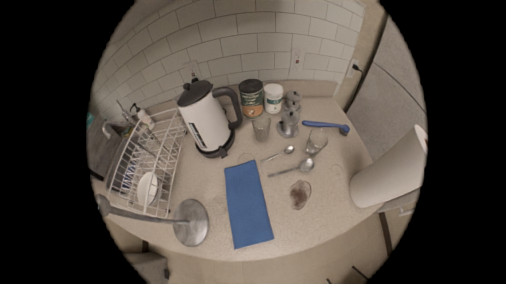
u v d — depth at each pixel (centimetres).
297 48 39.4
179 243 22.3
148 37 24.2
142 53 27.5
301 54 41.2
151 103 47.3
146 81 37.4
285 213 28.4
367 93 44.2
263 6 26.8
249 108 45.0
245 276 65.1
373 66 35.4
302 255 73.6
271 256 21.6
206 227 25.4
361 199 23.2
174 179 34.8
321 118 48.9
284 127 42.4
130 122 44.7
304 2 25.0
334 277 52.1
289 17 29.9
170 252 70.5
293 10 27.8
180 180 34.7
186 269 62.9
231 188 32.7
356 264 52.6
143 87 38.9
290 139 43.0
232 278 63.4
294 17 29.8
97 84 22.5
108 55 18.3
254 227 26.1
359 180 25.4
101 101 30.7
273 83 48.5
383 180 16.1
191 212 27.5
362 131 52.2
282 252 22.1
